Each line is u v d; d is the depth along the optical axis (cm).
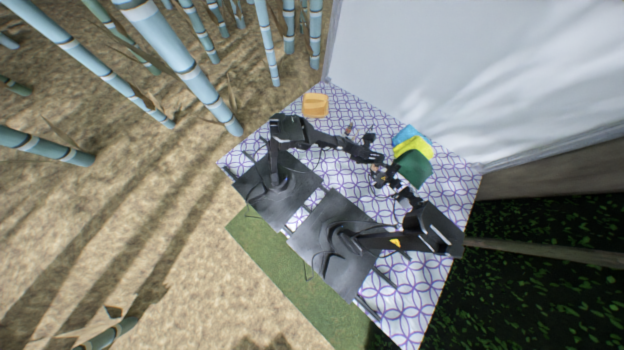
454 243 22.4
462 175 76.9
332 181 75.5
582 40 36.7
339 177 76.4
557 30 38.2
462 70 57.6
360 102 100.0
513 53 46.2
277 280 127.6
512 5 40.4
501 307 64.7
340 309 118.8
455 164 79.8
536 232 71.6
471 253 92.4
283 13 152.1
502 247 71.1
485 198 97.2
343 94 103.3
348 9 69.1
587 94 41.5
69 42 69.2
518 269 68.6
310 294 123.3
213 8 162.8
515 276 67.9
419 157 72.3
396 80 77.6
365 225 64.0
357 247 44.2
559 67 41.9
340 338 110.9
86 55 75.6
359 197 71.9
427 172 73.6
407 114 86.6
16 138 82.1
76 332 93.0
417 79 70.7
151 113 116.8
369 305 53.9
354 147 47.1
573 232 60.8
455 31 51.7
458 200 71.1
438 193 72.7
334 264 53.2
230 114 122.8
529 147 59.0
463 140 75.2
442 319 81.7
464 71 57.4
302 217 68.0
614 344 39.2
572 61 39.7
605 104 40.4
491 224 92.8
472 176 76.7
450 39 53.9
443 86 65.6
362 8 65.3
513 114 55.9
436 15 52.1
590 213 59.9
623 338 38.7
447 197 71.8
